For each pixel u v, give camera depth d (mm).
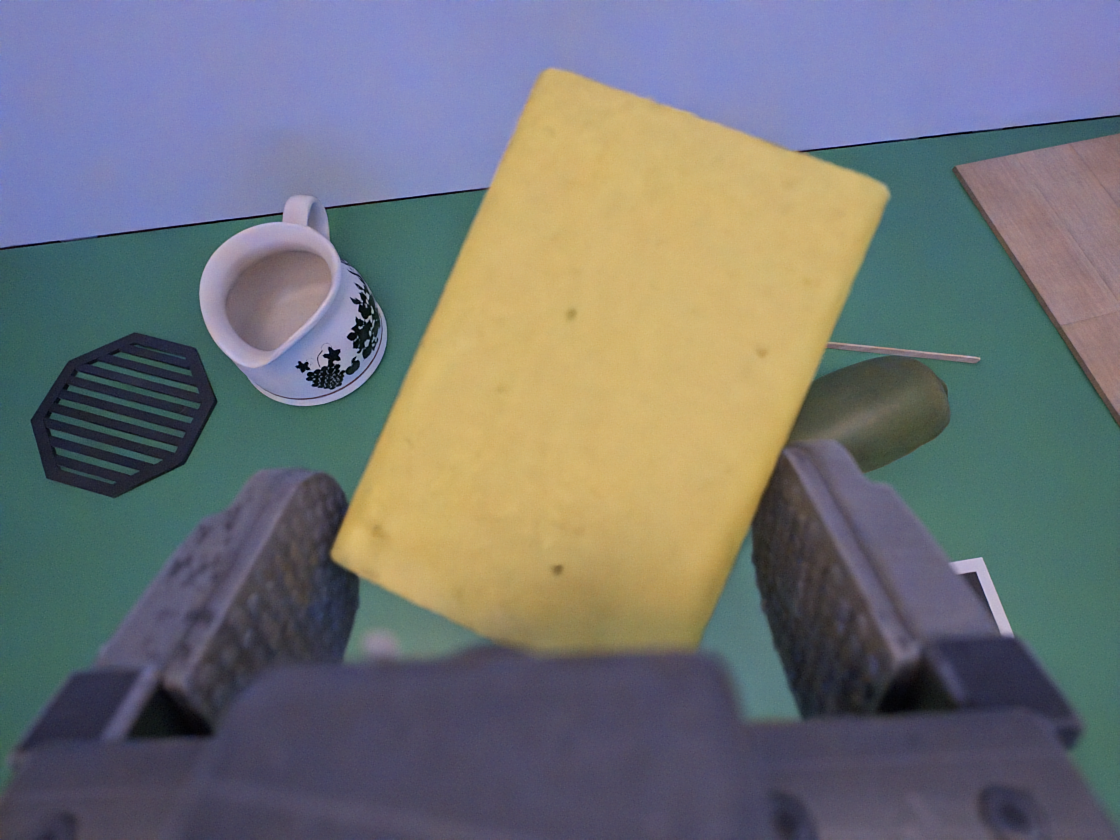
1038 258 440
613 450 104
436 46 349
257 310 399
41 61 318
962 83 443
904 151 483
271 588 90
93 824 51
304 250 363
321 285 411
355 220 444
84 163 378
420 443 107
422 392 108
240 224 441
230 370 396
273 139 387
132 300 414
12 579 343
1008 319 424
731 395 102
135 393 385
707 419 102
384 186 439
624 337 104
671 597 101
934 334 418
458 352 108
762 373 102
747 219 103
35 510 358
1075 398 402
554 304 106
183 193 413
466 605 105
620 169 106
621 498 103
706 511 101
